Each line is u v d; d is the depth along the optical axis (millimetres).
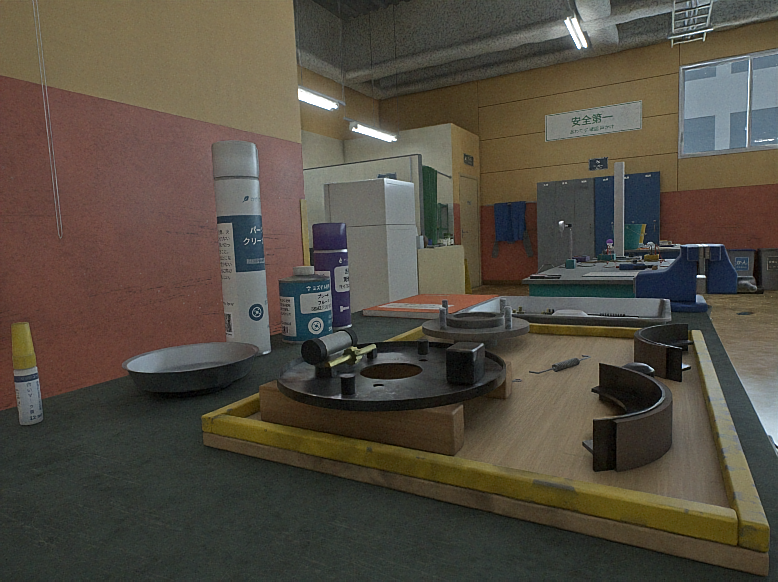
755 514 239
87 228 1702
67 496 341
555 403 447
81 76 1681
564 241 8241
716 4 7232
